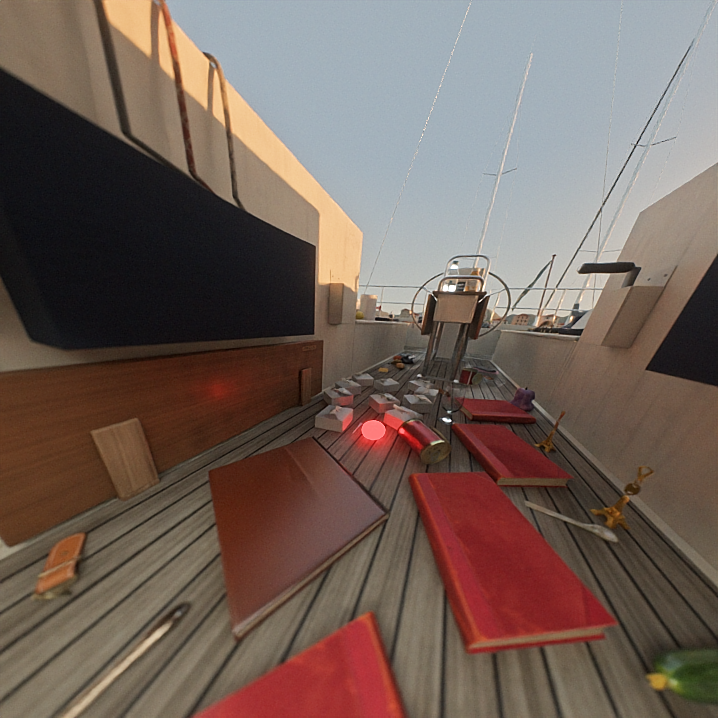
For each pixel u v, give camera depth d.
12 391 0.244
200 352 0.440
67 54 0.245
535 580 0.260
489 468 0.470
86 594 0.239
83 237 0.225
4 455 0.249
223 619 0.227
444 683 0.197
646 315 0.539
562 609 0.235
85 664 0.193
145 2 0.285
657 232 0.576
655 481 0.428
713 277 0.327
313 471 0.421
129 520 0.324
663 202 0.581
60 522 0.302
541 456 0.519
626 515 0.397
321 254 0.740
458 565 0.270
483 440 0.574
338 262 0.846
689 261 0.472
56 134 0.199
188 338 0.340
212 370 0.450
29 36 0.224
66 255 0.219
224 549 0.274
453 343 2.096
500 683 0.199
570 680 0.204
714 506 0.337
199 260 0.318
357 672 0.183
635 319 0.548
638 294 0.533
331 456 0.475
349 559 0.292
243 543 0.282
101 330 0.254
